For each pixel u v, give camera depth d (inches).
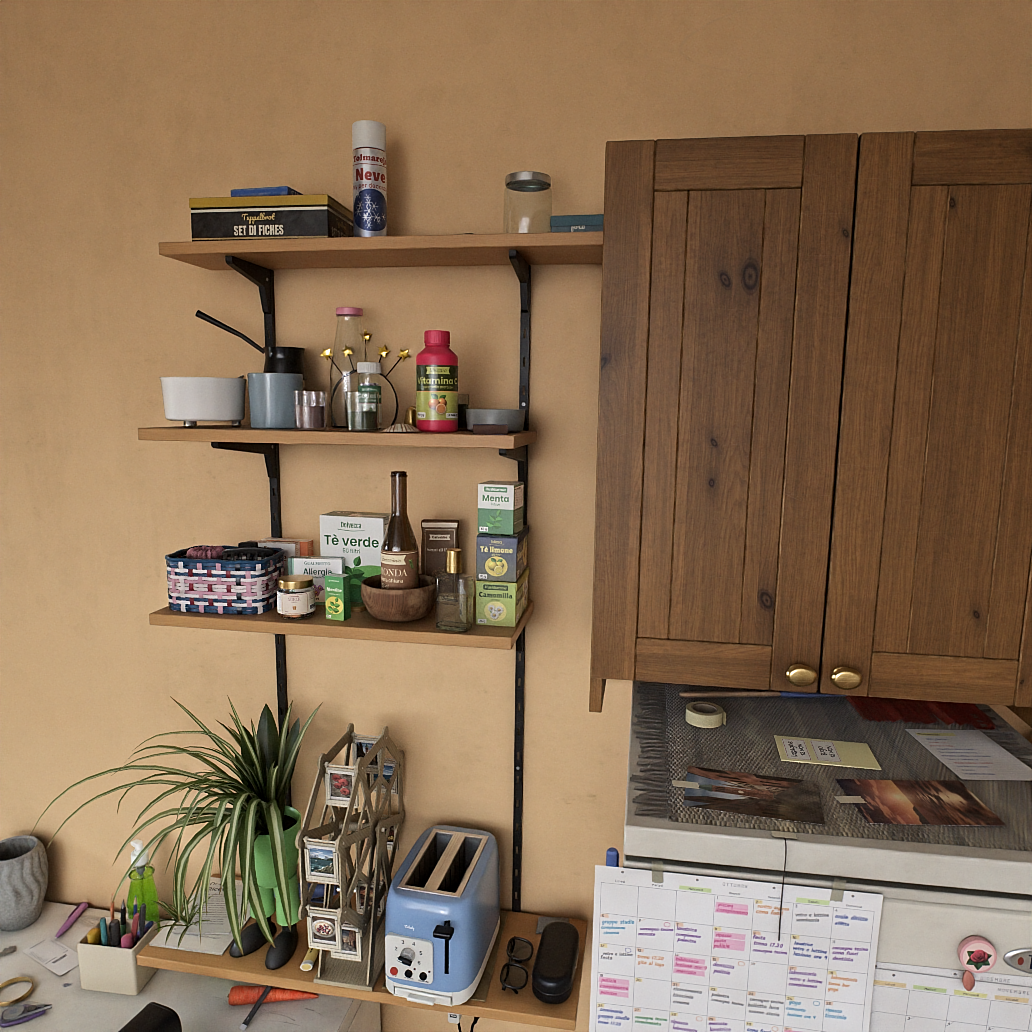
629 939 32.59
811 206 36.52
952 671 38.63
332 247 48.21
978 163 35.07
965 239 35.71
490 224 52.93
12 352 60.49
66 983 57.79
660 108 50.02
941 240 35.88
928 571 38.19
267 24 53.38
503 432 46.04
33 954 60.71
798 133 48.89
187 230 56.59
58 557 62.56
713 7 48.60
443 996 49.73
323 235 48.93
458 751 59.20
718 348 38.27
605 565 40.76
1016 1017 30.46
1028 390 36.21
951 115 47.29
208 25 54.07
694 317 38.24
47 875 65.13
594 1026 33.30
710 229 37.50
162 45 54.83
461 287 53.90
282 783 54.74
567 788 58.17
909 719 42.99
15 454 61.80
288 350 53.39
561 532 55.32
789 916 31.28
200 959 53.97
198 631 61.40
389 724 59.83
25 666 64.69
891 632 38.92
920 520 37.91
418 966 49.56
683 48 49.25
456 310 54.19
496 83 51.47
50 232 58.43
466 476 55.86
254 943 54.93
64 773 65.67
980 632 38.20
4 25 56.58
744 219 37.18
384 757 54.48
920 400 37.08
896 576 38.48
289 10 52.99
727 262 37.60
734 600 40.00
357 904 56.82
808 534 38.80
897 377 37.10
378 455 56.73
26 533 62.73
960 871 30.00
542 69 50.86
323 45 52.97
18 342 60.27
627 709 56.47
